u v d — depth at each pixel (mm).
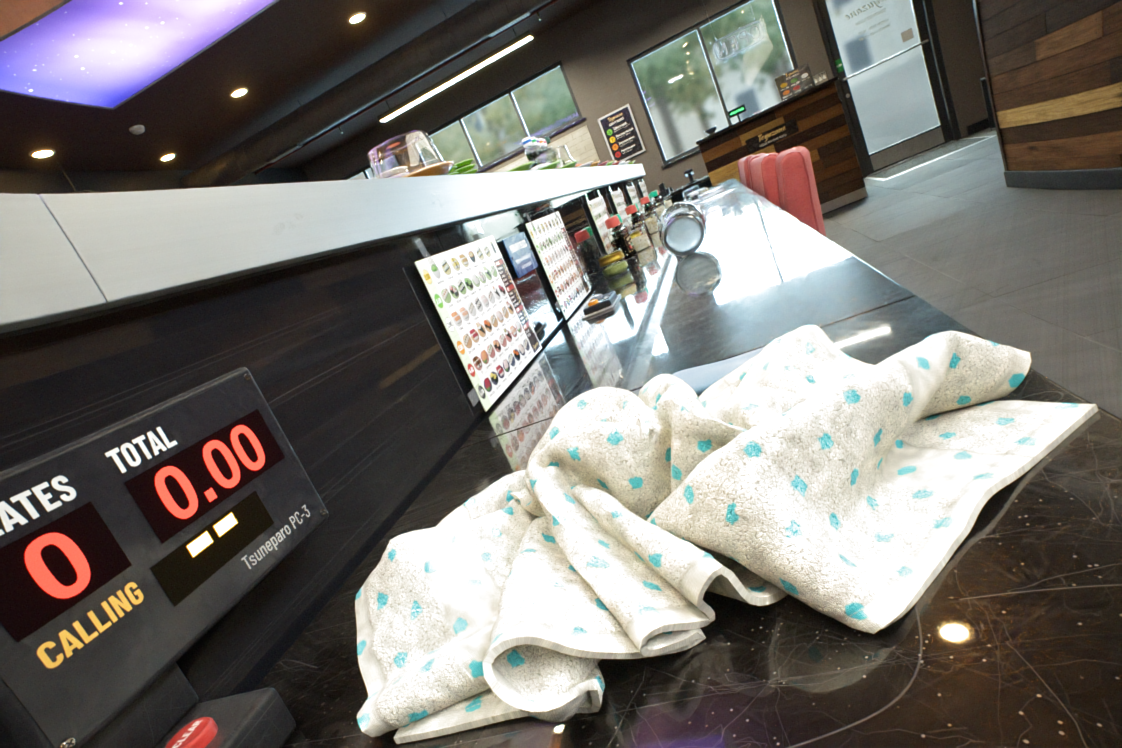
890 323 560
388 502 632
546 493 358
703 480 298
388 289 762
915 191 5264
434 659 314
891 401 317
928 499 308
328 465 571
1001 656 222
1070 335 1972
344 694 370
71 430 382
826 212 6132
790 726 229
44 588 309
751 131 6020
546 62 7714
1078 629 222
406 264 824
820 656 253
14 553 303
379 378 685
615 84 7622
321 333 622
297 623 486
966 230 3538
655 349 822
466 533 412
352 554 563
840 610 255
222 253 510
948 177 5230
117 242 427
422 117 8256
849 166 5931
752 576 309
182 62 3972
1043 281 2441
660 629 274
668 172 7804
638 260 1962
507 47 6998
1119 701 200
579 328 1232
